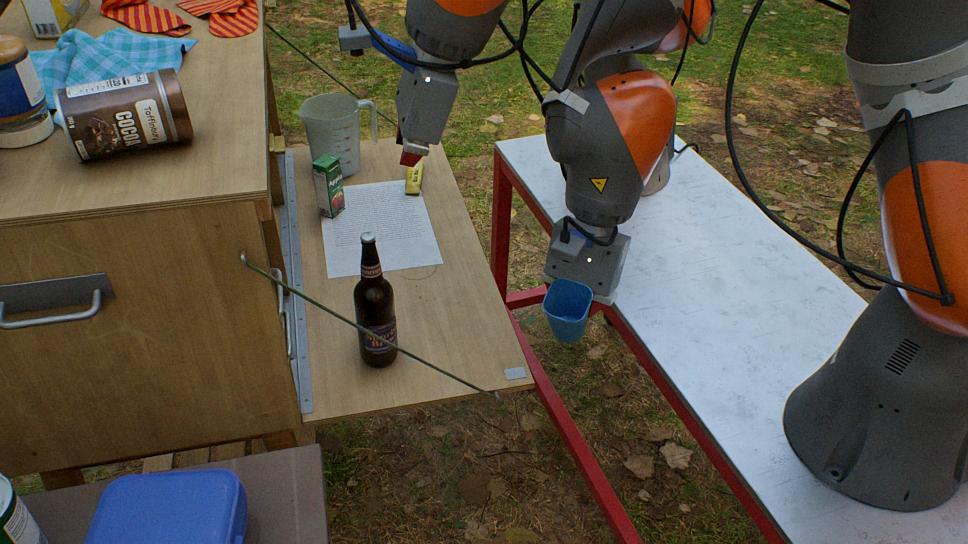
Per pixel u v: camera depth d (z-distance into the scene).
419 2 0.795
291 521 0.775
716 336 1.232
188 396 0.979
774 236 1.454
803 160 3.045
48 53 1.077
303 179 1.562
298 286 1.292
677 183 1.599
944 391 0.894
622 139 0.922
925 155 0.763
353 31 0.826
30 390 0.911
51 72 0.952
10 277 0.806
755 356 1.198
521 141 1.729
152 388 0.955
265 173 0.838
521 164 1.649
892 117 0.777
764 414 1.105
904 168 0.781
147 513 0.697
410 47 0.863
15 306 0.828
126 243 0.813
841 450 1.000
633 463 1.867
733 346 1.215
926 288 0.780
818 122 3.305
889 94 0.772
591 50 0.955
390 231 1.423
